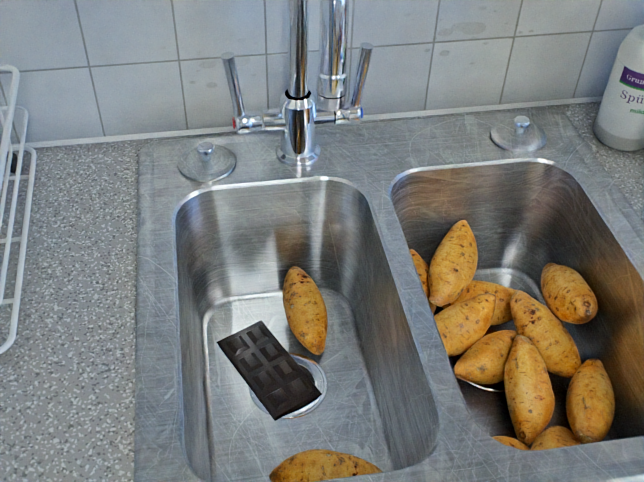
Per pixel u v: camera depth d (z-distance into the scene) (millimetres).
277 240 902
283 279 944
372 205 819
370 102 928
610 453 600
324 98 602
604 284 814
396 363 748
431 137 911
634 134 878
